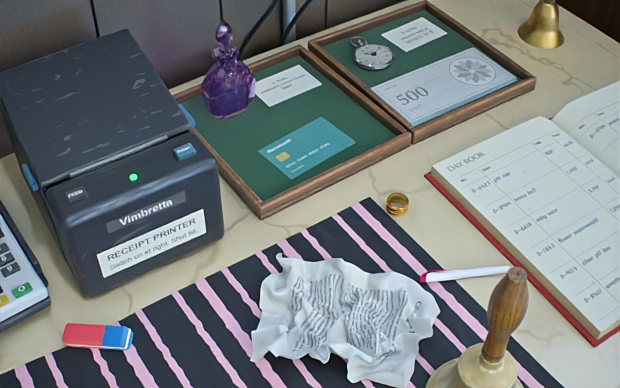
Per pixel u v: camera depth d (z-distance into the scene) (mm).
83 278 625
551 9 902
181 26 857
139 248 639
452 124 810
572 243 677
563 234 685
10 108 645
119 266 639
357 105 828
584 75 885
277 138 790
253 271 676
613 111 808
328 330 623
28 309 616
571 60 906
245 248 695
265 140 788
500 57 881
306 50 881
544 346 620
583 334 624
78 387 591
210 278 670
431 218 722
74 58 686
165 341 623
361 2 999
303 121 809
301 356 591
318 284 659
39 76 669
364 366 599
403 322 626
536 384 594
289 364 609
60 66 679
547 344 621
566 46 927
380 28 935
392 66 879
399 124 789
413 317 627
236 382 597
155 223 631
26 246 656
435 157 781
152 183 606
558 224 693
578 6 1060
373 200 737
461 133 807
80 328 621
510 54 912
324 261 667
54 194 596
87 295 643
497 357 523
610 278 648
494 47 890
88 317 640
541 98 852
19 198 739
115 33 709
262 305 644
